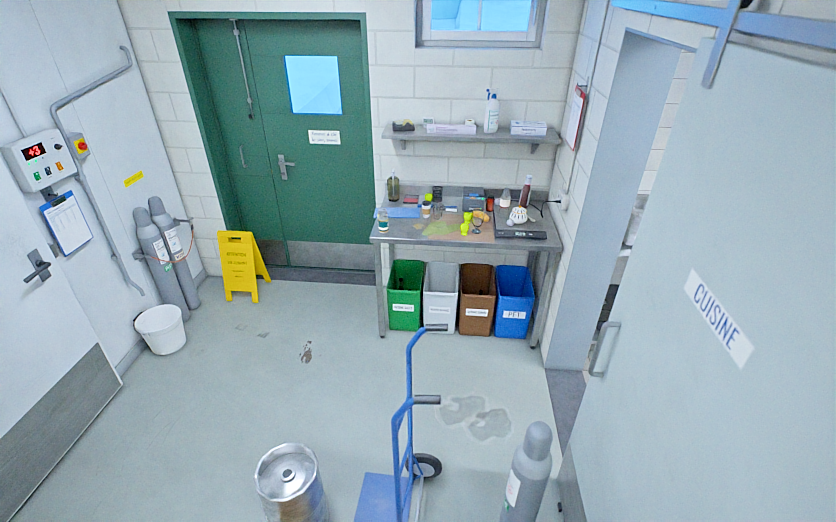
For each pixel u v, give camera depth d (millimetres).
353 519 2183
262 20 2937
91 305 2700
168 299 3266
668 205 1299
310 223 3782
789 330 817
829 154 751
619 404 1575
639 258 1477
